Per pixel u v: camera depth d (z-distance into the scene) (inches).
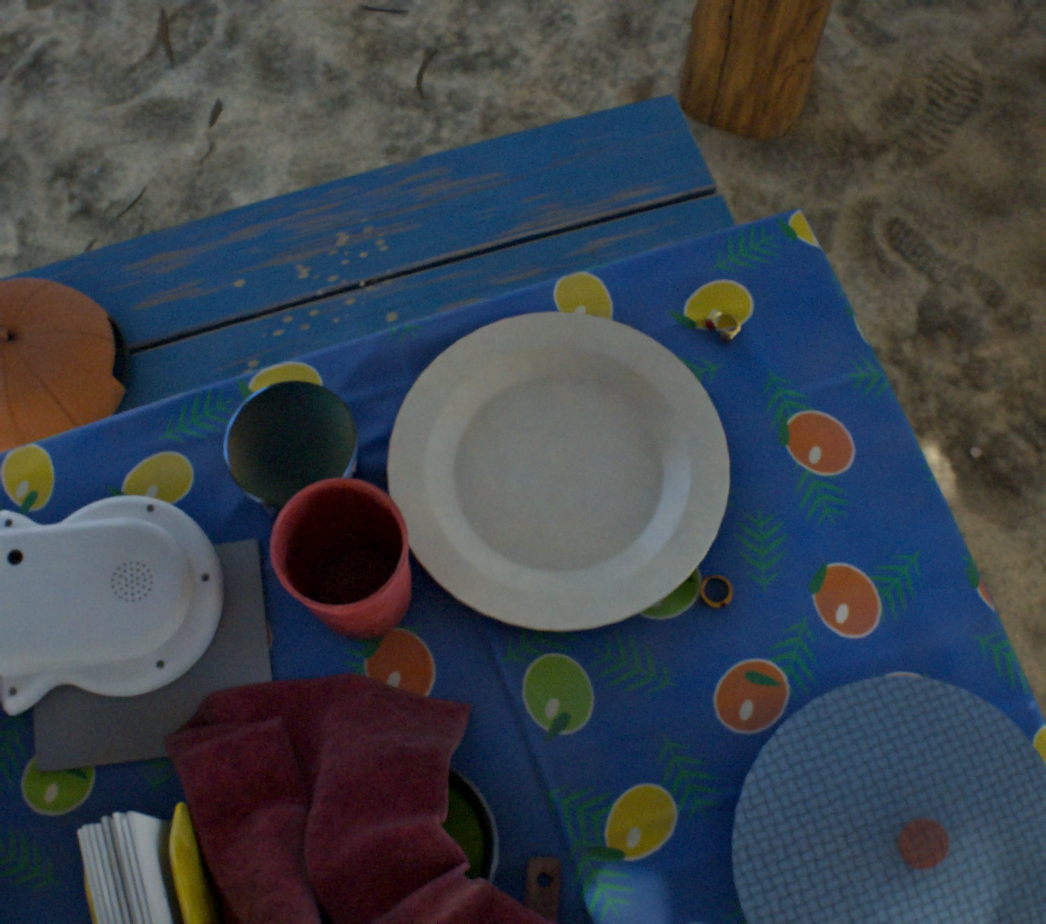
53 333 44.24
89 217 70.47
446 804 26.83
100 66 74.97
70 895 28.32
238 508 32.14
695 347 33.89
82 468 32.59
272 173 71.43
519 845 28.90
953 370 66.39
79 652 28.60
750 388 33.41
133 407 46.65
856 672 30.45
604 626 30.94
